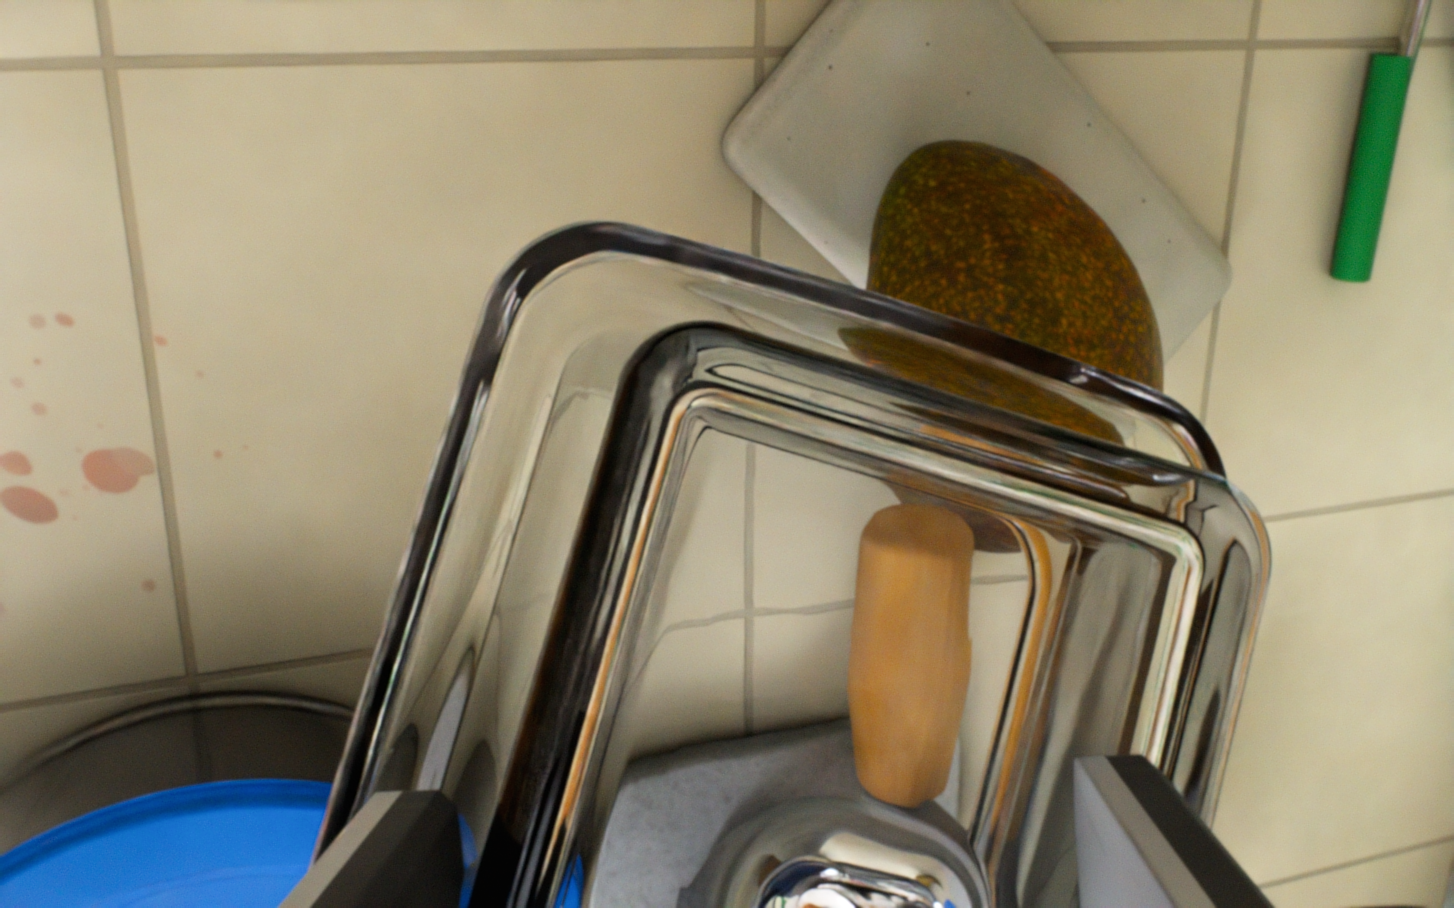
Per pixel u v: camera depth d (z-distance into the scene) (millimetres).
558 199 346
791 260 373
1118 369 314
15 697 340
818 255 375
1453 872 572
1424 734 524
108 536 335
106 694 348
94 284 316
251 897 303
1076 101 373
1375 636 497
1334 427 458
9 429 320
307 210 327
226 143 316
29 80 299
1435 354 463
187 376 330
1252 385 441
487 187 339
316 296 334
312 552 354
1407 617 500
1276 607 476
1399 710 515
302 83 317
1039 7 373
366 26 318
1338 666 496
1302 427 453
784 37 352
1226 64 399
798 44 351
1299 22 402
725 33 346
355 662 368
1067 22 377
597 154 346
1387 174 416
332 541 355
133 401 327
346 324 338
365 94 323
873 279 338
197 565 345
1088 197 384
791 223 365
